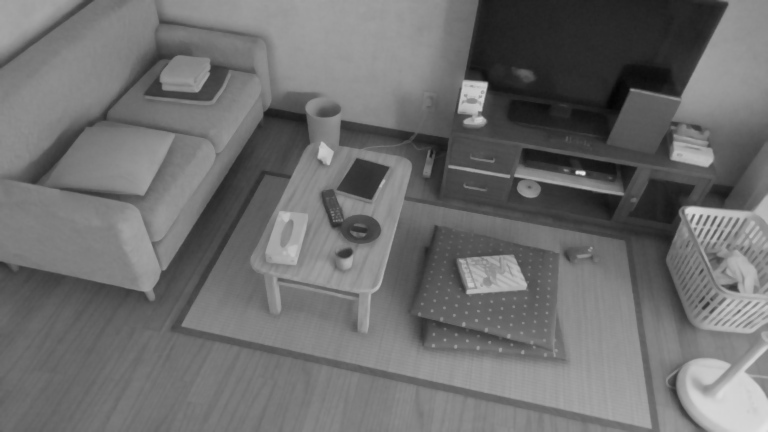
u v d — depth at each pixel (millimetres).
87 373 2083
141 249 2046
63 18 2536
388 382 2127
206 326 2251
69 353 2137
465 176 2725
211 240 2585
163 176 2270
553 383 2159
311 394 2074
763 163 2565
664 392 2163
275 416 2007
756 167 2617
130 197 2173
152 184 2232
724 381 2040
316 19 2805
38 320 2232
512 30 2405
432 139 3170
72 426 1940
